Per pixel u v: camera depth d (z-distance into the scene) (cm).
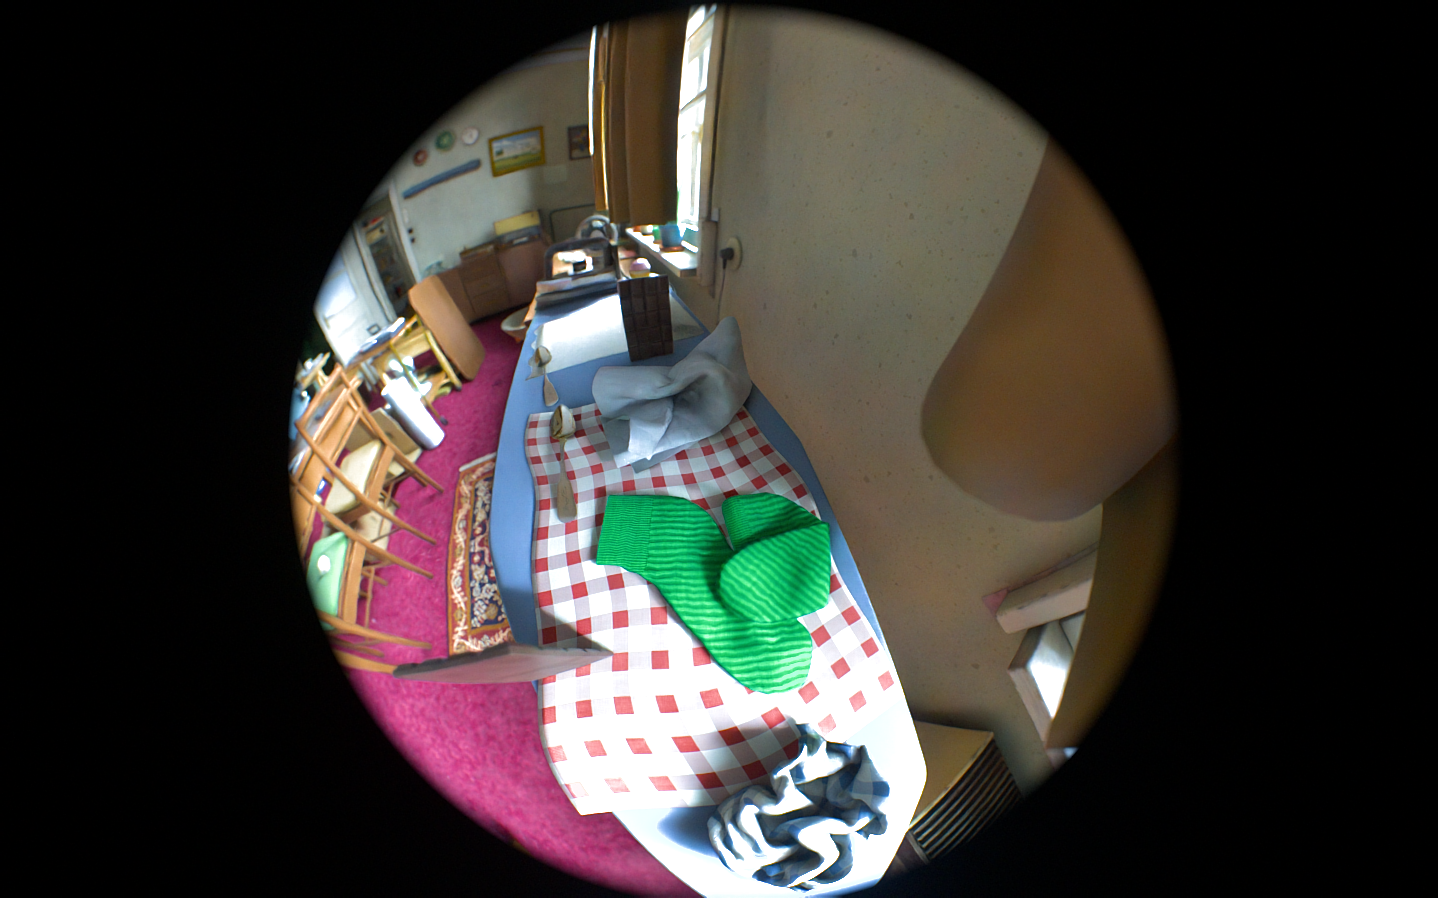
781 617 17.4
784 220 38.5
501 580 17.0
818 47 12.7
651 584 19.1
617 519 21.6
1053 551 16.5
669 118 28.8
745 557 19.5
